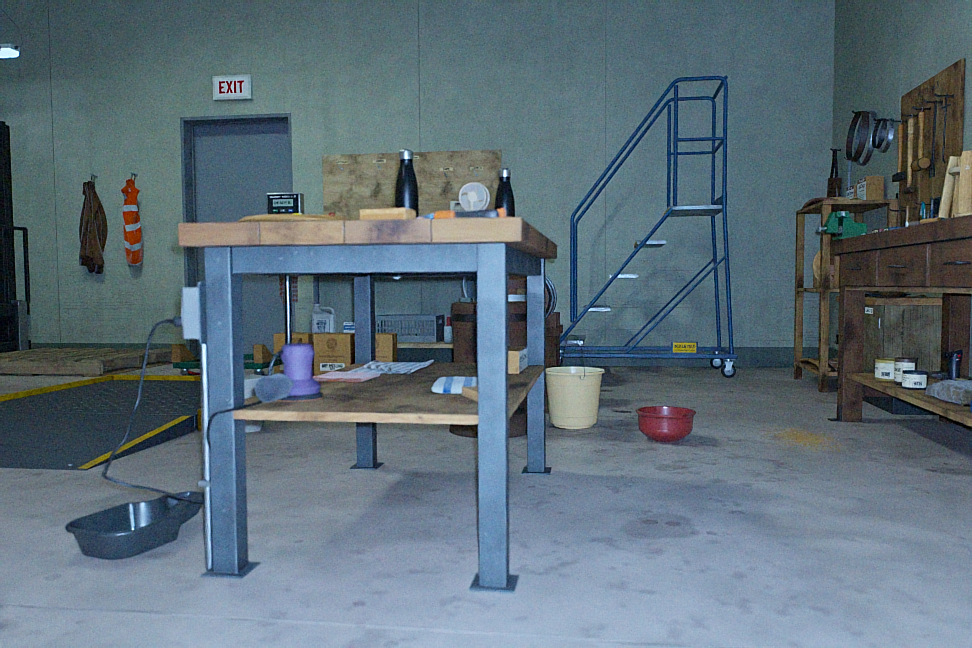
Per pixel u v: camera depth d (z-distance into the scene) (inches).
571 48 246.22
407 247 67.67
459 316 136.05
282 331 272.23
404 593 67.00
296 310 264.51
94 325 275.78
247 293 273.31
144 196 270.21
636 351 248.68
